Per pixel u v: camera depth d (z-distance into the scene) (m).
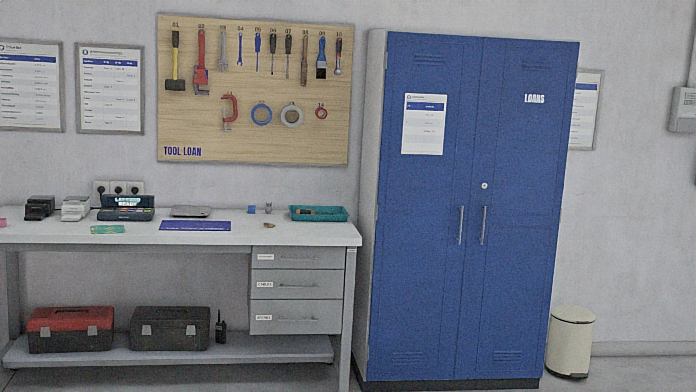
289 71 3.886
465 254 3.755
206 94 3.793
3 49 3.656
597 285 4.455
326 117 3.967
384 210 3.643
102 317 3.731
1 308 3.920
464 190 3.688
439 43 3.513
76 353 3.713
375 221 3.668
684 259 4.513
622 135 4.280
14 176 3.792
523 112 3.653
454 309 3.813
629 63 4.196
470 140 3.639
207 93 3.793
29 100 3.723
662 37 4.196
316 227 3.680
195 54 3.793
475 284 3.802
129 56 3.756
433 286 3.768
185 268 4.032
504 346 3.902
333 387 3.926
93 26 3.705
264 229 3.583
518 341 3.909
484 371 3.912
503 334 3.887
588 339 4.164
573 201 4.317
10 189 3.802
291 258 3.470
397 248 3.694
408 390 3.922
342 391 3.698
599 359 4.497
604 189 4.333
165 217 3.718
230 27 3.793
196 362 3.770
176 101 3.826
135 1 3.712
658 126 4.305
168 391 3.782
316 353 3.869
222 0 3.777
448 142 3.623
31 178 3.808
